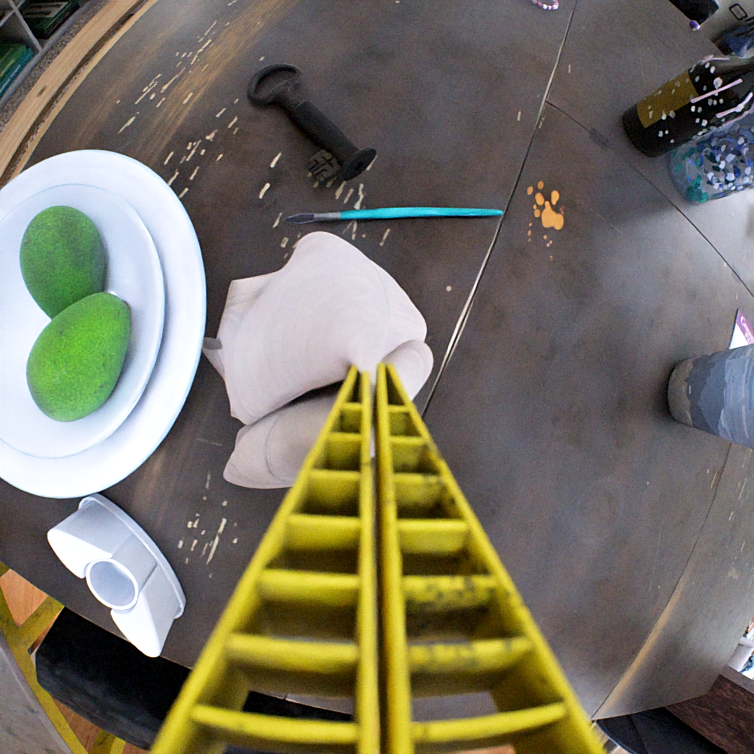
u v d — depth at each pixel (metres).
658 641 0.427
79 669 0.273
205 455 0.319
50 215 0.216
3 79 0.860
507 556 0.370
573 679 0.397
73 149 0.287
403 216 0.340
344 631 0.062
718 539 0.444
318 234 0.265
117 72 0.290
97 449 0.263
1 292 0.251
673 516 0.417
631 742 0.573
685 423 0.391
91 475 0.246
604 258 0.387
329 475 0.074
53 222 0.216
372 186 0.341
